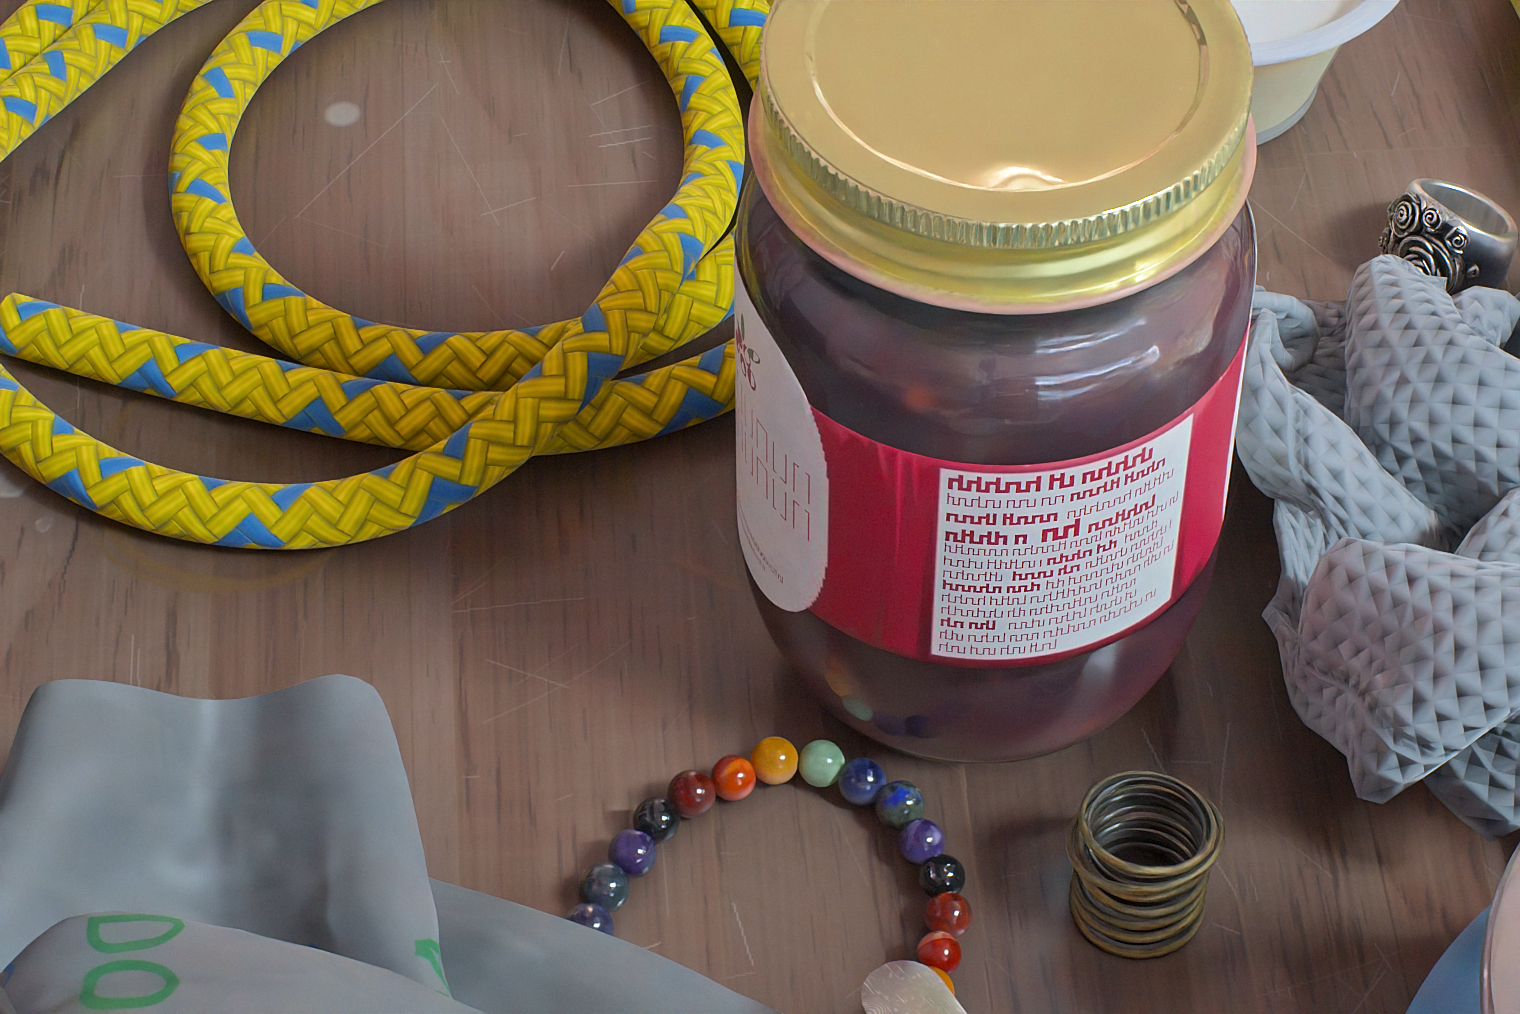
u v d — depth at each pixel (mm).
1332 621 565
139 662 616
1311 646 569
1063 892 583
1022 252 504
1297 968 573
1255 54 659
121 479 628
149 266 680
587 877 577
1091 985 571
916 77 521
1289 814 593
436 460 625
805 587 570
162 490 626
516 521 637
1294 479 594
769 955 576
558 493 641
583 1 729
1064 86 520
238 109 698
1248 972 573
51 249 683
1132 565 556
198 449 649
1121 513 545
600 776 600
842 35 527
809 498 554
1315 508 595
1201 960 574
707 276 659
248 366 645
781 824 593
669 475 644
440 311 671
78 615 623
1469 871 585
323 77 715
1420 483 609
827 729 606
